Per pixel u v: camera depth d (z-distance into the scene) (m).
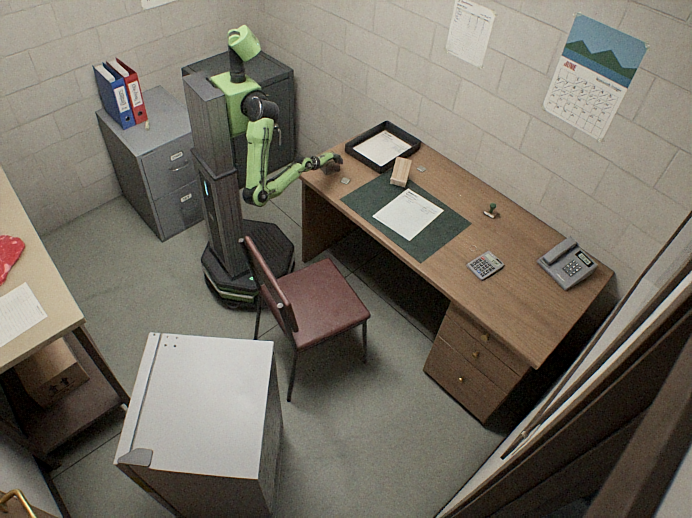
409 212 2.266
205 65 3.067
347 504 2.078
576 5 1.646
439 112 2.456
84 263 2.905
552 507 0.782
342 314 2.198
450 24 2.118
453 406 2.422
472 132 2.359
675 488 0.189
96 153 2.989
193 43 3.005
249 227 2.837
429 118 2.531
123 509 1.987
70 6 2.322
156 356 1.611
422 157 2.556
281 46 3.189
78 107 2.708
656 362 0.482
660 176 1.725
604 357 0.824
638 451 0.232
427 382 2.508
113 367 2.455
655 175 1.739
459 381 2.229
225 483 1.412
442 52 2.240
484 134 2.308
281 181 2.040
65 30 2.380
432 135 2.579
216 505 1.694
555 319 1.903
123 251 2.988
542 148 2.093
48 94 2.526
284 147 3.469
